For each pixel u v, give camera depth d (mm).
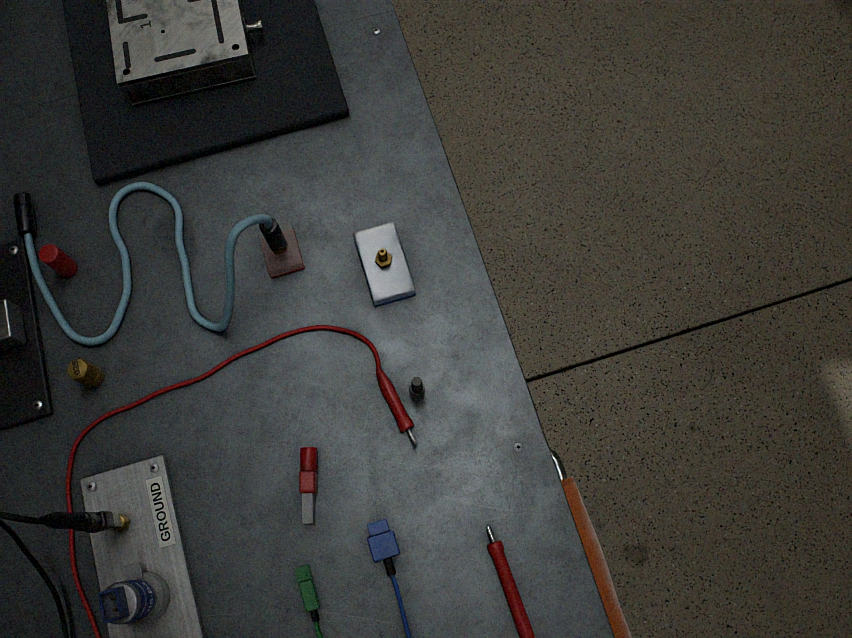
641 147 1624
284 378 559
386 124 620
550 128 1635
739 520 1400
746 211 1582
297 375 560
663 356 1490
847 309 1521
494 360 564
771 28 1717
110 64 625
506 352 566
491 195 1588
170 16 596
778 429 1450
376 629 509
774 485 1419
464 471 540
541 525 530
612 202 1585
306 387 557
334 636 508
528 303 1520
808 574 1372
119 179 605
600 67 1681
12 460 540
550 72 1676
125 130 607
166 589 501
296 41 632
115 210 592
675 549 1385
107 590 447
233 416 550
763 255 1554
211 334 568
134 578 493
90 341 560
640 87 1667
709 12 1728
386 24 649
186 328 569
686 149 1623
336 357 564
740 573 1372
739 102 1659
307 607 505
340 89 619
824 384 1476
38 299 575
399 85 631
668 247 1557
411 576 519
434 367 562
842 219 1579
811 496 1413
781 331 1507
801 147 1628
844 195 1595
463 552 524
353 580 518
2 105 625
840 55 1699
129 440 545
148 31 592
